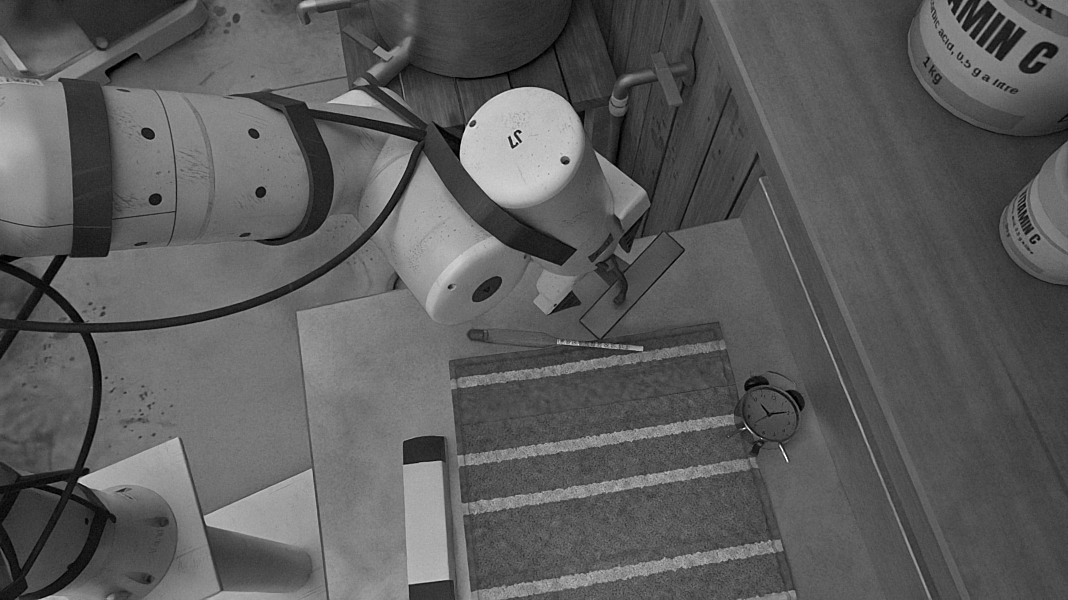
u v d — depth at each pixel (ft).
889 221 1.323
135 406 5.852
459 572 2.737
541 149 1.747
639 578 2.710
